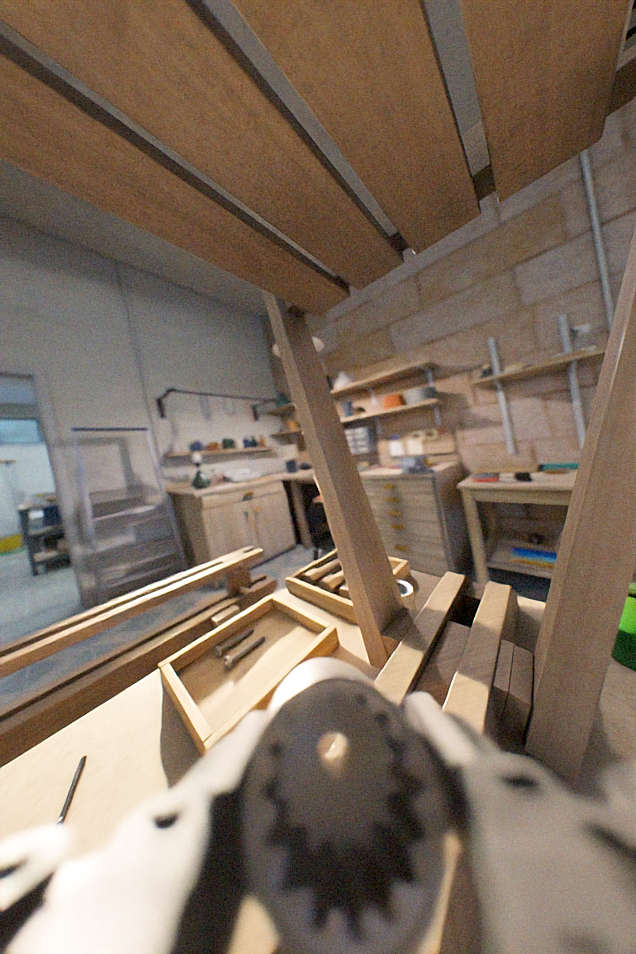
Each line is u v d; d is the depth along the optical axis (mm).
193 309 2432
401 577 383
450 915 92
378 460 2250
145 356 2075
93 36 113
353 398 2352
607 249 1235
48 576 2256
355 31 119
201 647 279
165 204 188
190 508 1800
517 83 143
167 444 2111
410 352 1943
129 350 1997
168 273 2203
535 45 130
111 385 1883
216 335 2577
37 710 357
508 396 1581
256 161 167
